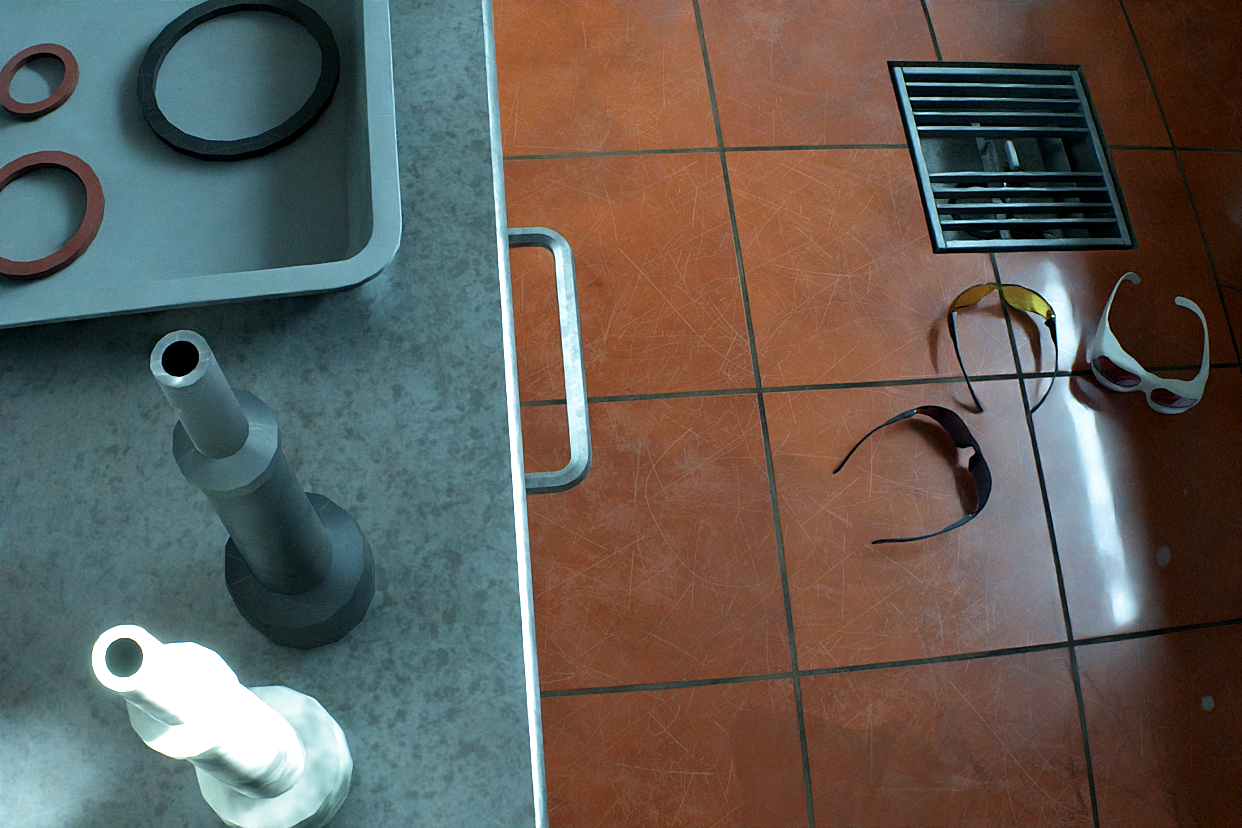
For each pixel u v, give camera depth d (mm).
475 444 540
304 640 487
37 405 545
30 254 569
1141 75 1674
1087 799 1310
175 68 608
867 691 1358
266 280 528
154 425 542
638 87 1642
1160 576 1404
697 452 1458
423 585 518
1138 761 1324
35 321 522
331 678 503
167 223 575
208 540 524
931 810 1309
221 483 362
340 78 605
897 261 1552
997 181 1618
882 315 1524
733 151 1607
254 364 553
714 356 1502
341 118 596
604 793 1319
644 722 1347
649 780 1324
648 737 1341
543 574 1406
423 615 513
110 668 303
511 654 508
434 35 618
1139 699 1351
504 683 503
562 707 1352
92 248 570
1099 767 1323
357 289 566
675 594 1398
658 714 1350
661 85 1644
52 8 624
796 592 1399
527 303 1525
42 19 621
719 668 1368
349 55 608
